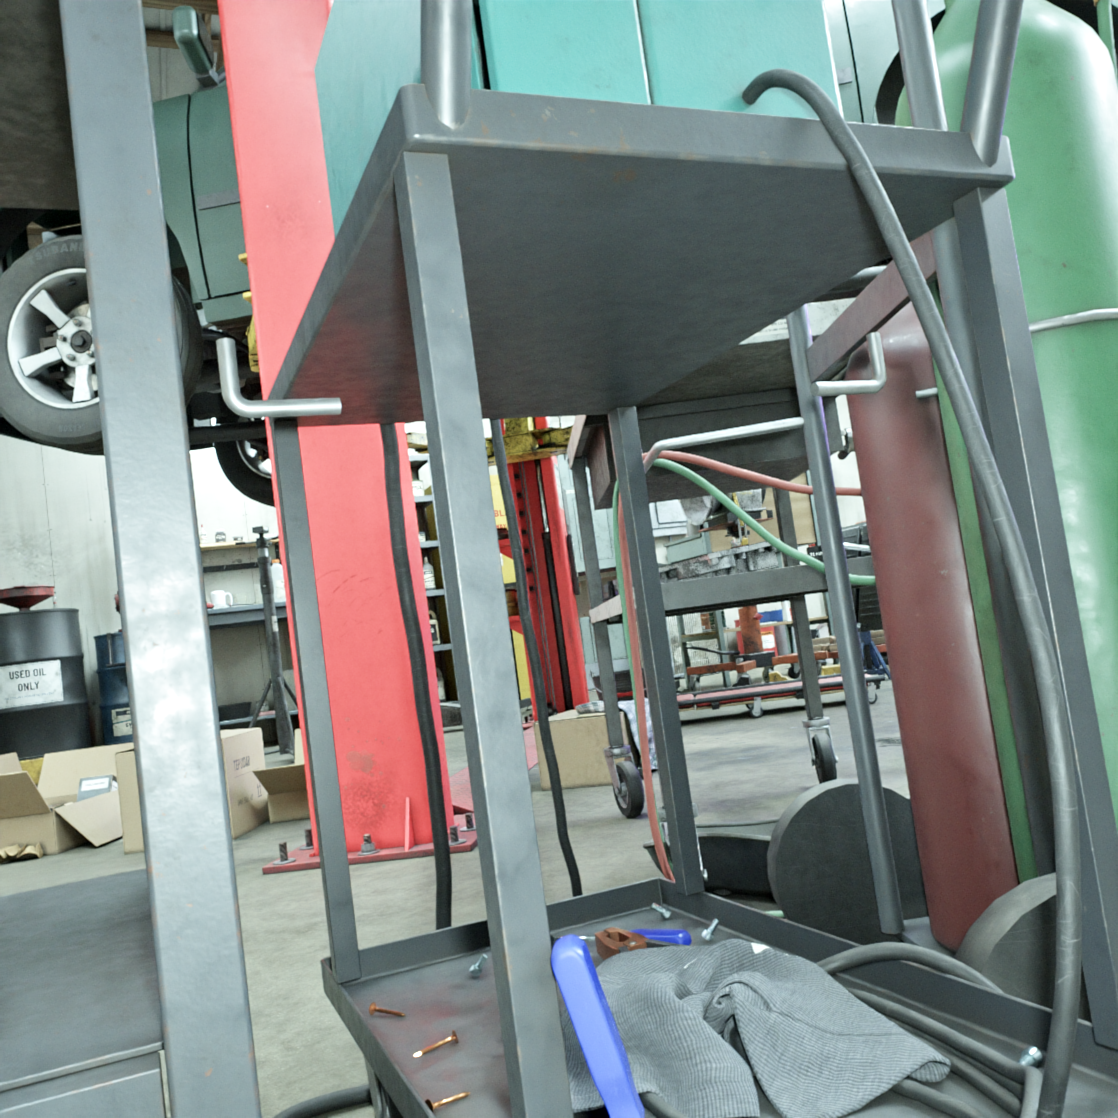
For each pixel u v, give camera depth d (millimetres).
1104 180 814
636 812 2254
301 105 2362
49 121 860
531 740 4112
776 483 1290
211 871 448
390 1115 800
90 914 758
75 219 3564
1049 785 752
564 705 5437
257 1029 1223
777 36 572
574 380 861
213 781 453
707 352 829
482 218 515
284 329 2334
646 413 1946
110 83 474
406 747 2238
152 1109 434
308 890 1978
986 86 539
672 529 8235
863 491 1104
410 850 2166
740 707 4737
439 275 435
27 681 5909
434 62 427
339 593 2279
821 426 1179
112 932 689
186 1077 435
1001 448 562
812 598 8776
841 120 490
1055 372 804
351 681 2263
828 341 1104
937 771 1027
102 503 6762
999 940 679
